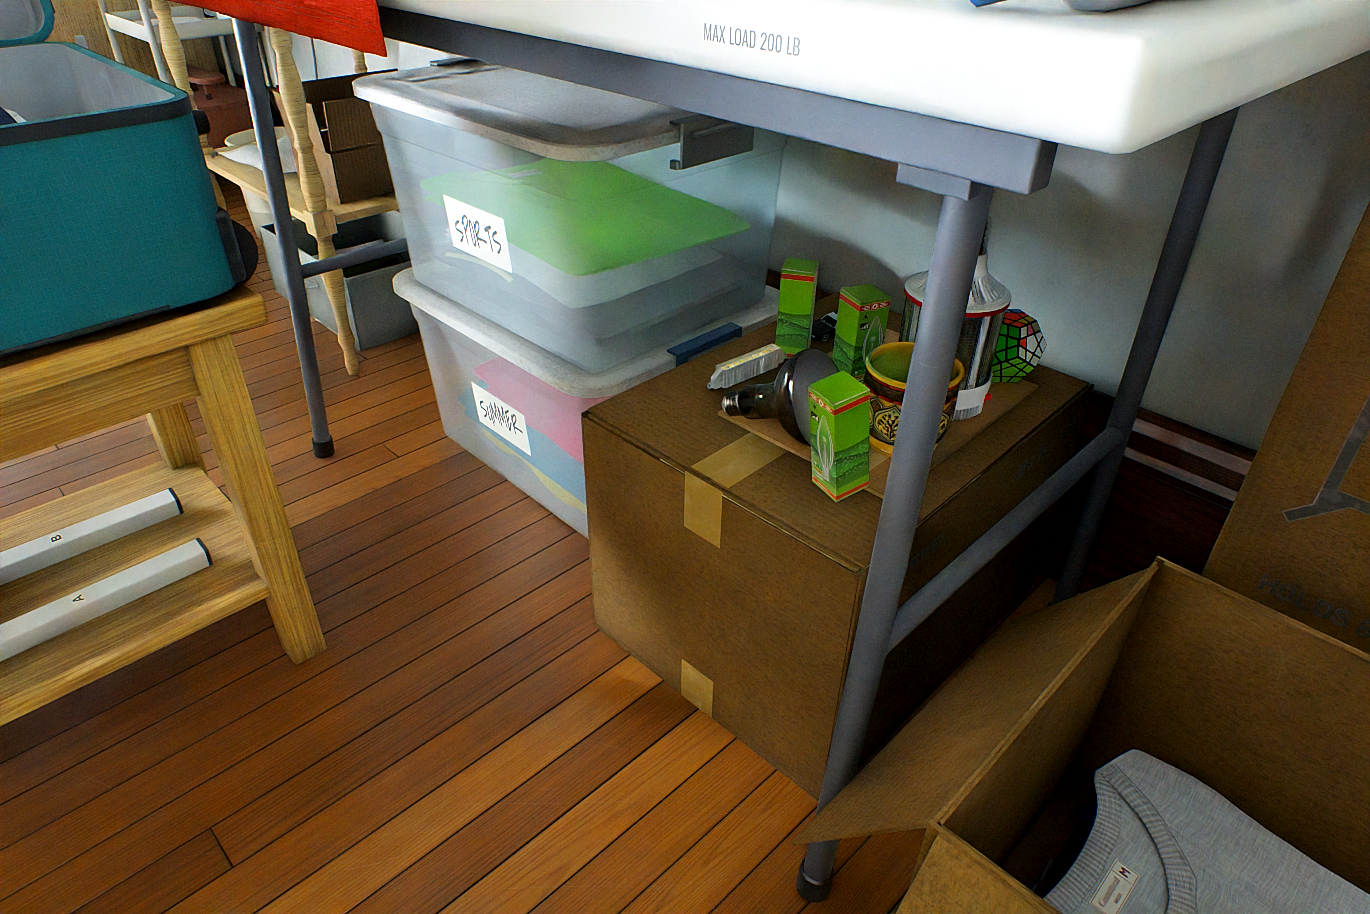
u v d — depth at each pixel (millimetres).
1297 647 671
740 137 993
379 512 1268
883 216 1173
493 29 611
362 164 1500
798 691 830
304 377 1311
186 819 853
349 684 1000
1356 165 785
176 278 728
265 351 1685
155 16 2338
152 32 2056
